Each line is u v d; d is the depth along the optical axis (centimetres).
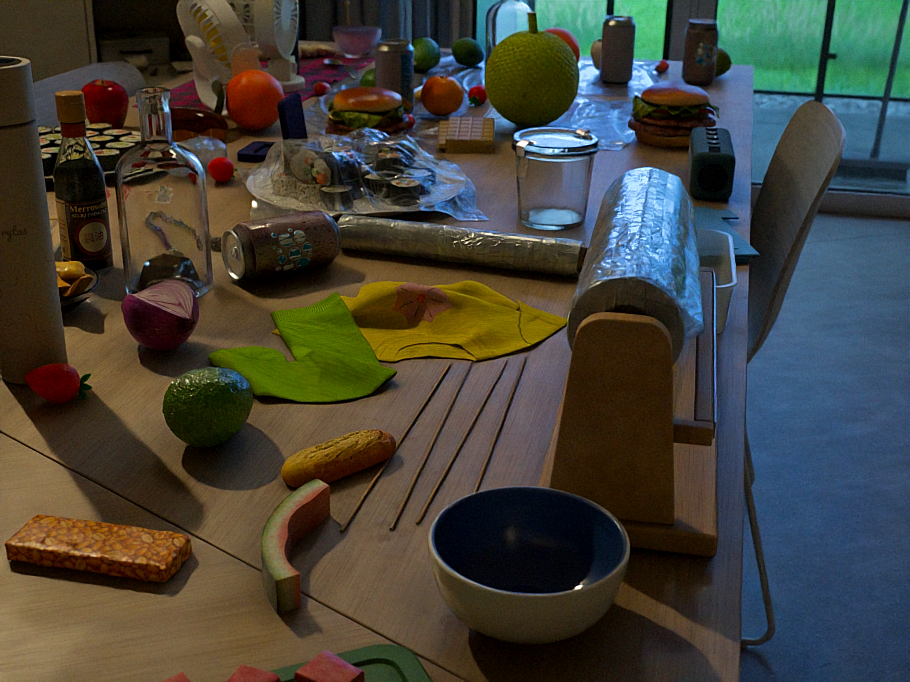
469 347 113.9
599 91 228.6
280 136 191.8
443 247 134.9
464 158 180.7
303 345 113.5
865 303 336.1
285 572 75.3
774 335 313.7
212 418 91.5
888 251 378.5
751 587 208.7
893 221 408.0
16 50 343.9
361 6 404.3
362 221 138.2
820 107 194.4
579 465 81.1
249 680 64.6
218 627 74.1
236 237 126.5
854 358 300.7
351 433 94.0
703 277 106.8
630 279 78.8
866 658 191.1
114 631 73.6
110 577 78.9
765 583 189.7
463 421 100.4
